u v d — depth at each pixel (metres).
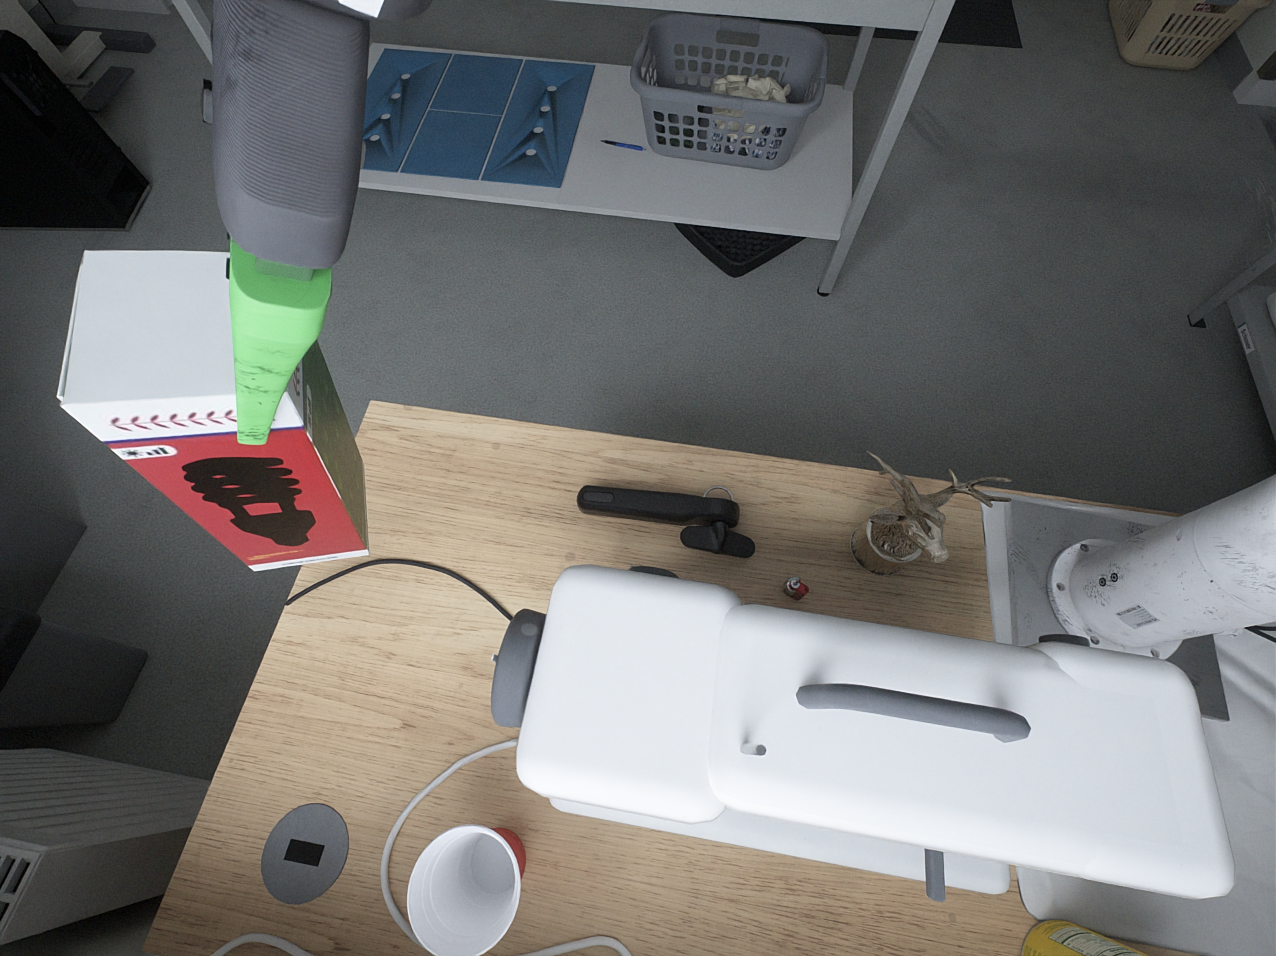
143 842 0.612
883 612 0.599
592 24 2.354
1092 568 0.559
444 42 2.310
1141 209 1.882
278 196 0.104
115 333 0.195
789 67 1.658
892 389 1.598
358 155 0.114
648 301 1.738
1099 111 2.093
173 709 1.264
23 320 1.728
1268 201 1.892
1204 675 0.558
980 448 1.518
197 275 0.211
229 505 0.264
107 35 2.265
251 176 0.102
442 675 0.576
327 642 0.591
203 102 0.109
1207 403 1.570
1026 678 0.307
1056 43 2.271
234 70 0.100
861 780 0.287
